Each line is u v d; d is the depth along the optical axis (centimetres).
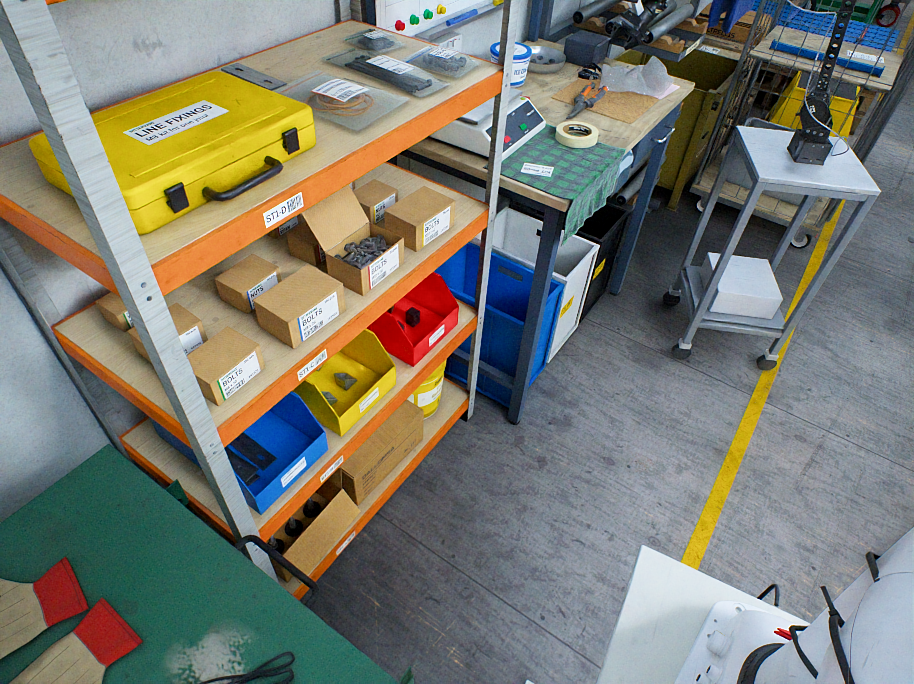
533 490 189.5
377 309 122.1
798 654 48.8
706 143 310.9
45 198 81.7
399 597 163.7
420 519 180.4
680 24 233.8
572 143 157.7
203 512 125.9
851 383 229.6
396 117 104.5
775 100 420.5
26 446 120.8
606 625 161.2
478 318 172.1
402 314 170.4
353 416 140.2
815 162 182.8
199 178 79.9
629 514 185.2
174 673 91.6
